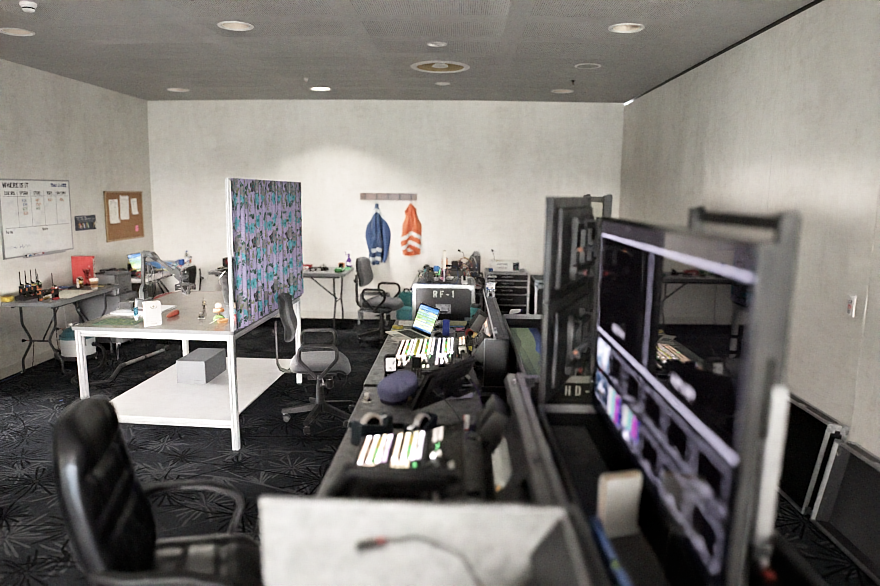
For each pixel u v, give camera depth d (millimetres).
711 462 1268
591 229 2548
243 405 4480
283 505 1420
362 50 5406
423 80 6842
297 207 5396
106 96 7398
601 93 7488
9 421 4652
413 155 8428
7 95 5692
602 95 7637
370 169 8472
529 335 4114
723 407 1218
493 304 4321
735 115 4844
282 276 4998
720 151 5133
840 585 2779
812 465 3554
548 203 2237
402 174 8471
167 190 8591
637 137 7601
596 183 8419
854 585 2775
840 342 3436
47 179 6342
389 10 4193
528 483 1693
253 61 5875
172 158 8520
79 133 6878
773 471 1404
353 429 2512
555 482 1636
